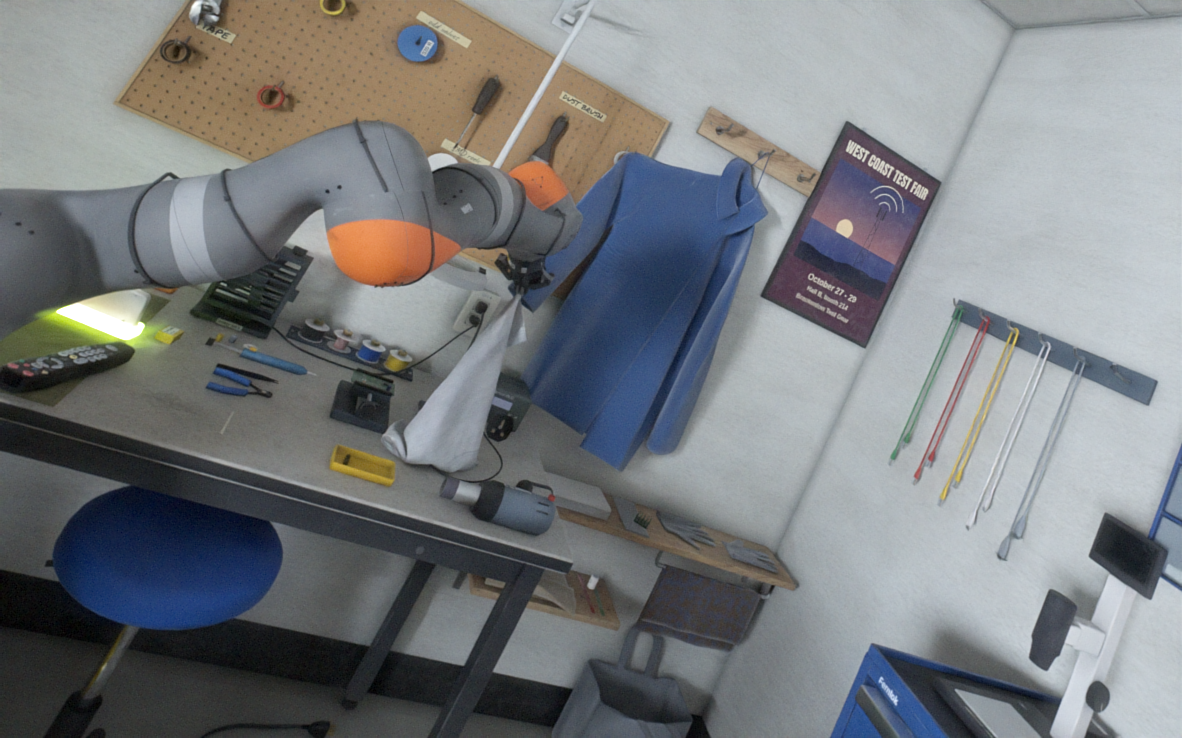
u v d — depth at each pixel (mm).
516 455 1685
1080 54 2364
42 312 868
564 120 1948
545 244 1289
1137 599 1470
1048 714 1382
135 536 1187
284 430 1302
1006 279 2148
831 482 2308
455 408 1461
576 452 2069
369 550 1857
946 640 1748
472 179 1134
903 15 2487
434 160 1843
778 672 2103
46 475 1589
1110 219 1963
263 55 1710
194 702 1611
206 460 1125
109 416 1102
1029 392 1900
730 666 2264
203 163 1686
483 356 1505
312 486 1188
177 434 1141
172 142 1661
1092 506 1630
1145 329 1734
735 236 2194
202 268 888
